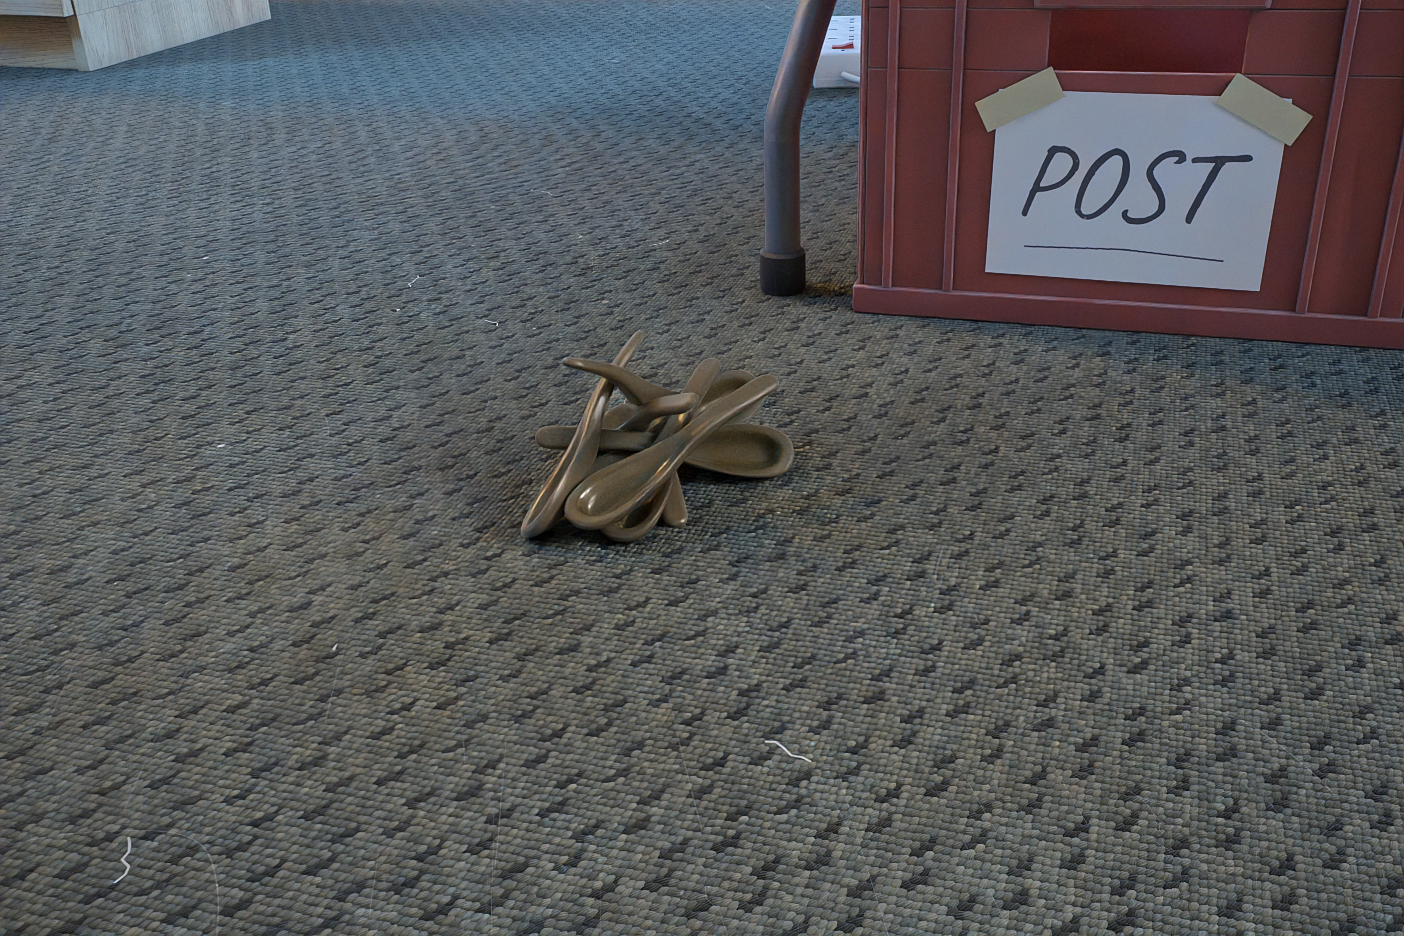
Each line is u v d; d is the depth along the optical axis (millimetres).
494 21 2084
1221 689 554
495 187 1258
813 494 712
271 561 671
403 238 1130
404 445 782
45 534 704
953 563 647
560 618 617
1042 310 903
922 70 862
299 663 593
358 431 801
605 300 979
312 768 530
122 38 1875
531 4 2221
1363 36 784
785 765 521
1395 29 778
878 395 819
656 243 1095
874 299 933
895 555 655
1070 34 1163
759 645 592
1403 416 769
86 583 659
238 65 1834
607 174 1285
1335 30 787
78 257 1114
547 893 467
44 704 574
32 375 894
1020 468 730
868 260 926
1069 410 791
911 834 486
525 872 476
